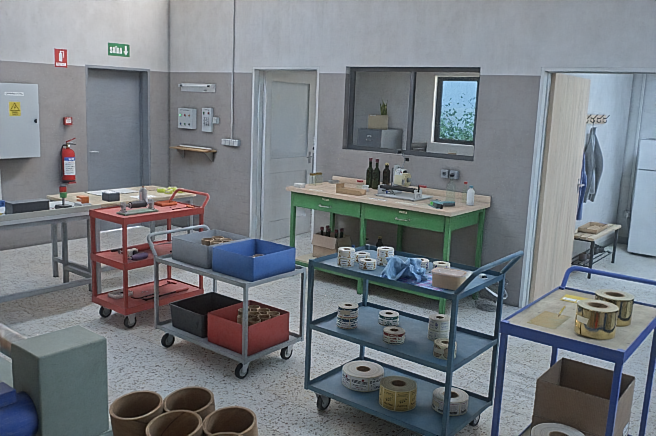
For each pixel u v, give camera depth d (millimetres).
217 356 4342
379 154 6413
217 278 3973
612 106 7708
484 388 4017
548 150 5510
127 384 3862
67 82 7209
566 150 5940
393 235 6421
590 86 6915
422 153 6201
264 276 4012
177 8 8046
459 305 5674
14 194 6912
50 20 6949
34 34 6833
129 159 8185
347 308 3527
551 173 5662
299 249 7539
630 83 8230
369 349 4579
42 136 7069
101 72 7697
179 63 8141
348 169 6674
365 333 3494
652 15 4747
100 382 1756
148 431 971
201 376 4020
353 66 6503
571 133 5998
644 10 4777
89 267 5587
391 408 3380
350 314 3534
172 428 1026
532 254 5650
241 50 7435
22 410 1614
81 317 4969
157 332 4729
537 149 5417
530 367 4371
